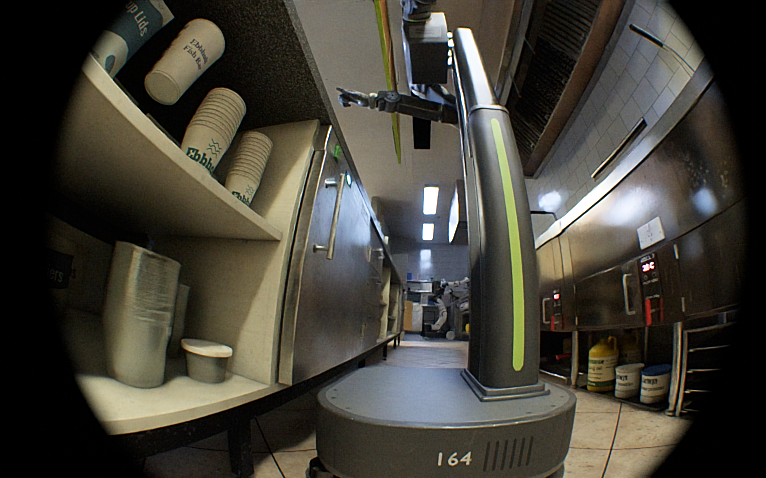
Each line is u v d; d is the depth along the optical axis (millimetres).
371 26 2095
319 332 530
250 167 424
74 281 242
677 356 345
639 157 553
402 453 230
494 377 351
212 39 249
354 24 2067
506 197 457
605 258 781
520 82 2183
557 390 321
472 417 263
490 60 1750
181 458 225
